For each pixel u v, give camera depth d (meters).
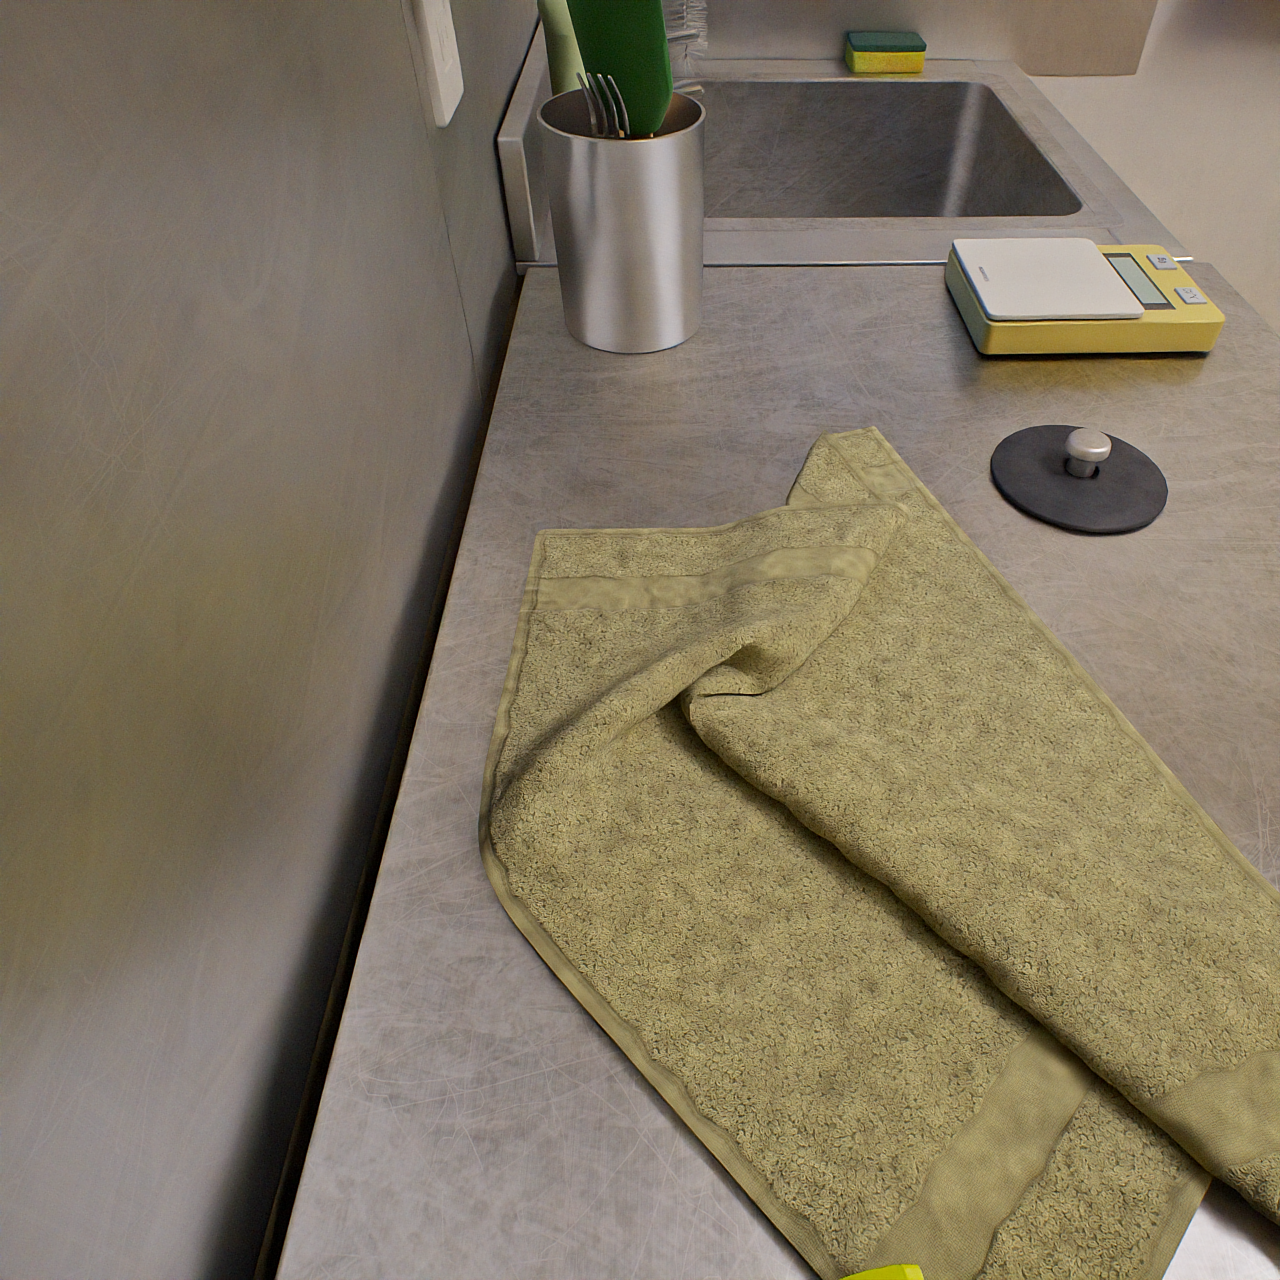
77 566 0.219
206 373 0.279
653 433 0.609
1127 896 0.359
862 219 0.859
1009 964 0.337
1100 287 0.695
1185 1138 0.306
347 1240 0.291
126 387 0.239
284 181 0.338
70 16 0.222
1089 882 0.362
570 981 0.345
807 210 1.279
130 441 0.240
